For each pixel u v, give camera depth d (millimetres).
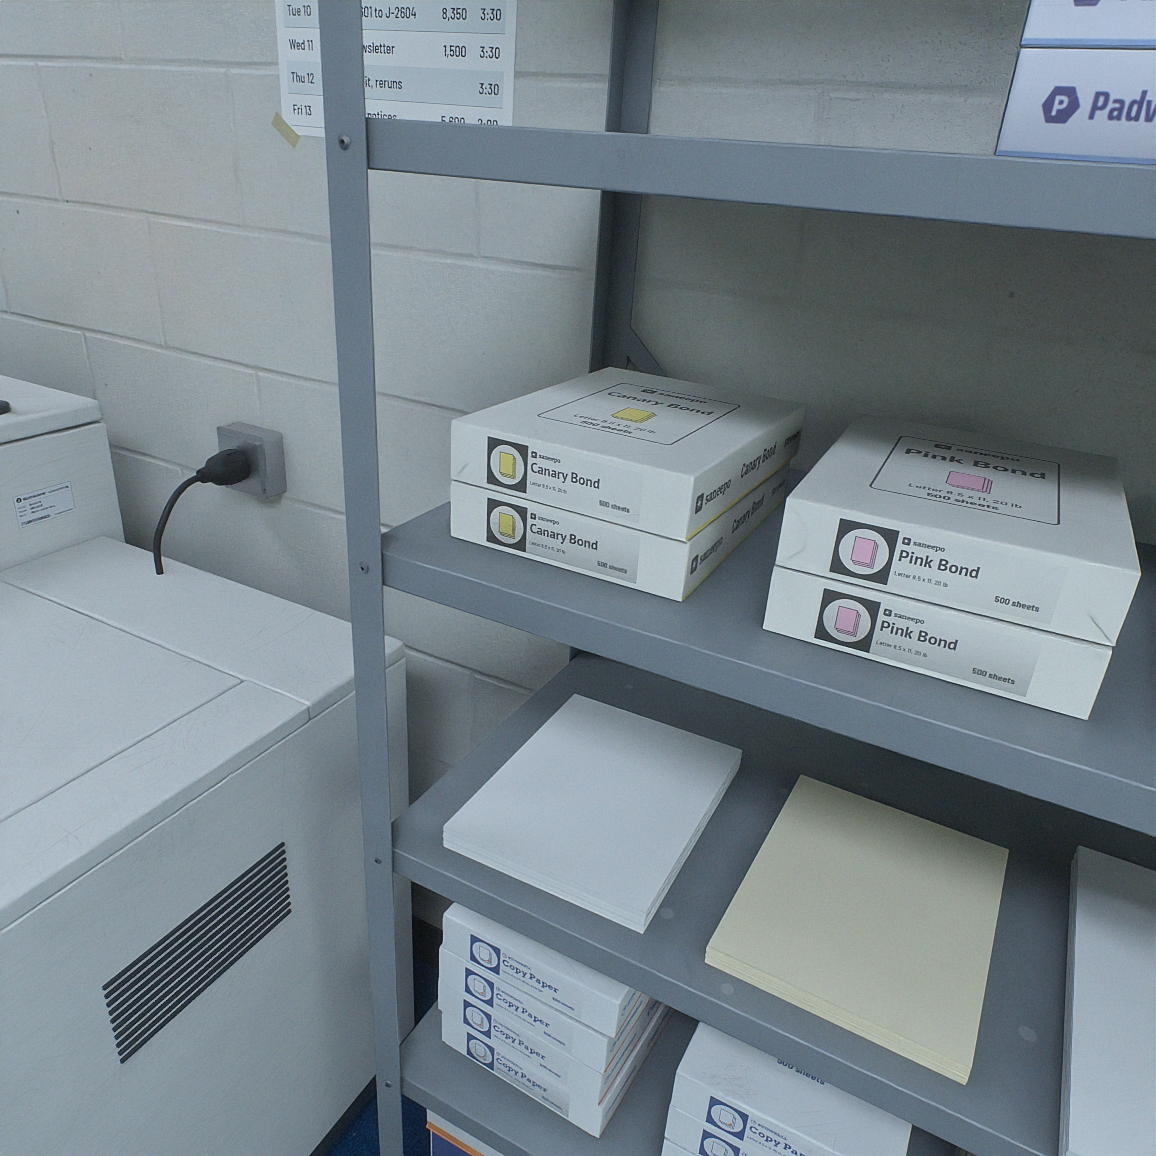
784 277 959
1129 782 519
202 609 1233
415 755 1527
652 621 658
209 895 978
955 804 994
